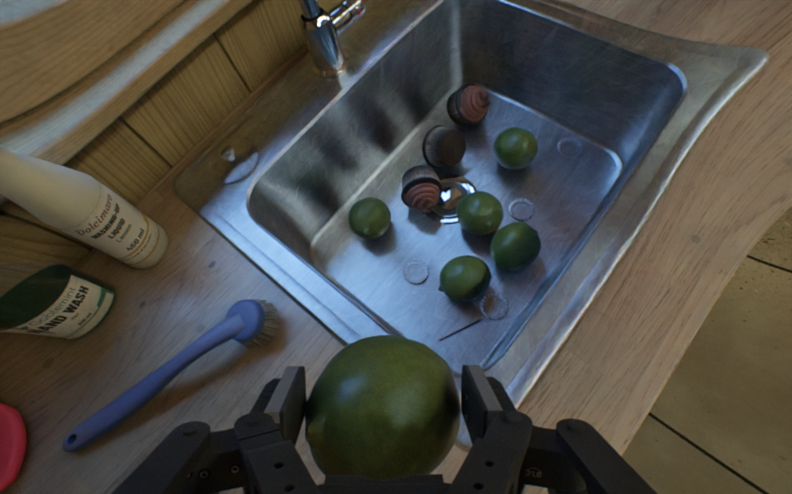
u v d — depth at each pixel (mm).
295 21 558
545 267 575
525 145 588
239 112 558
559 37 548
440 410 156
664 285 375
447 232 622
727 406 1080
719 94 443
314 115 529
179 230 495
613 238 400
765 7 480
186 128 524
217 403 402
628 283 382
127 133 465
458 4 600
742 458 1040
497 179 644
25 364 456
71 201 362
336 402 151
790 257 1209
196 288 458
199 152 541
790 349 1118
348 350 169
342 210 668
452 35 642
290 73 566
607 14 523
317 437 150
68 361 448
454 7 603
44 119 389
